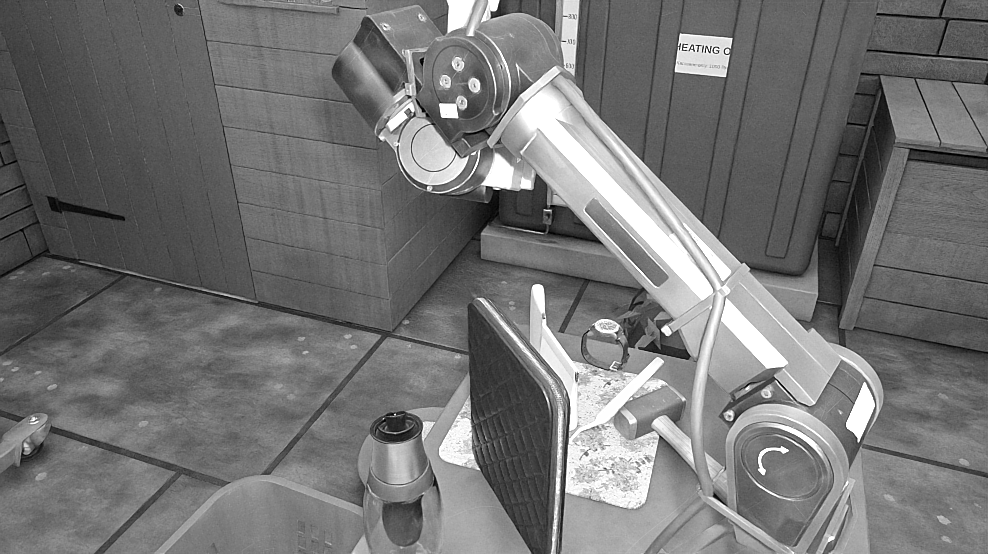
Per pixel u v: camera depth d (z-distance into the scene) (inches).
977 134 86.10
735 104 92.21
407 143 19.34
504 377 30.05
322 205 90.95
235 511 61.30
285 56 82.34
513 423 30.21
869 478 76.63
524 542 32.99
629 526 33.82
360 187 87.70
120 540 68.99
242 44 83.76
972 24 101.32
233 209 96.46
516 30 16.82
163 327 98.41
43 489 74.21
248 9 81.08
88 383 88.35
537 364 27.76
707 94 93.26
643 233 15.89
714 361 16.07
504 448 32.04
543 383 26.99
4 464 73.21
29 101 99.76
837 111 89.09
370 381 89.18
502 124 16.76
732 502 16.56
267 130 88.19
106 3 87.35
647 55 93.48
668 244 15.80
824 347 16.17
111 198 103.52
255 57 83.78
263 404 85.40
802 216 96.63
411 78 18.08
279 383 88.67
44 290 105.98
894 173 87.94
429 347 95.19
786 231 97.86
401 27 18.66
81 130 99.04
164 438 80.50
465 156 19.05
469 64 16.30
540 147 16.58
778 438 14.99
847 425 15.14
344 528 59.73
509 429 30.92
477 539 33.10
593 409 40.44
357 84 19.14
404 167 19.40
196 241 101.82
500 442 32.40
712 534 19.55
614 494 35.25
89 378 89.16
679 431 37.49
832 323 100.90
